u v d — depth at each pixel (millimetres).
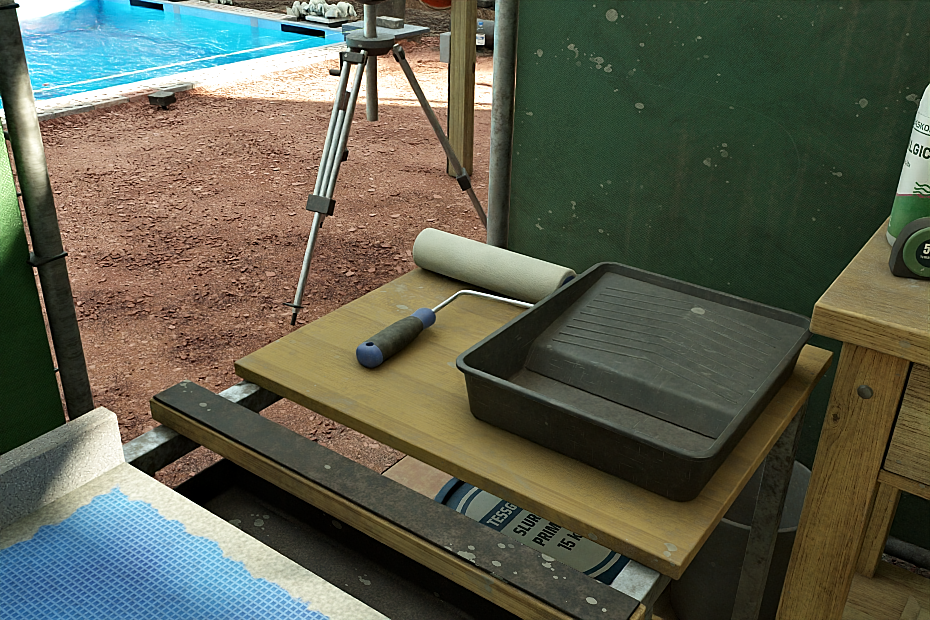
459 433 909
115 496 742
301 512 948
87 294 2899
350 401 957
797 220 1615
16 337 1045
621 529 784
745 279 1714
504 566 723
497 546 744
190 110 4980
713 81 1613
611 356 995
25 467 704
